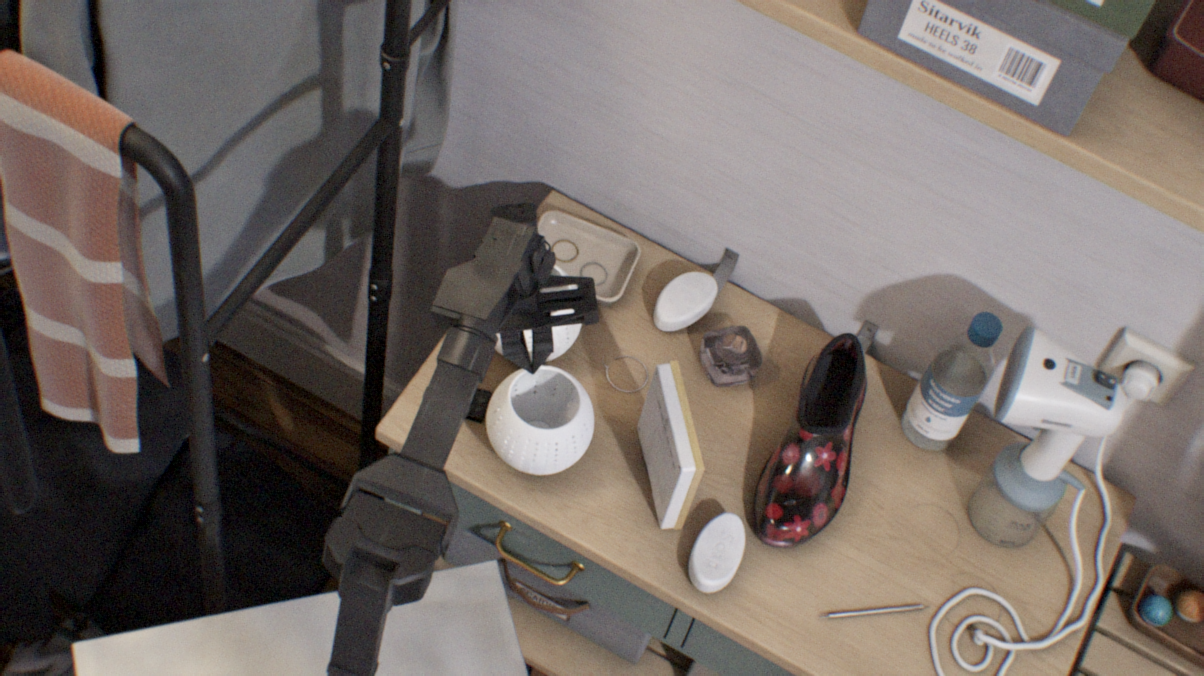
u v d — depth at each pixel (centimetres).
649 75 197.7
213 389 287.2
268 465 248.5
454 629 197.2
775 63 186.8
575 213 216.2
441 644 196.0
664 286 212.0
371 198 211.5
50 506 234.1
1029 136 136.5
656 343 207.3
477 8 203.8
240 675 190.6
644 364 205.4
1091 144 135.4
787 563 193.6
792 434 195.3
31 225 154.1
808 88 187.0
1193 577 214.3
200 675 190.0
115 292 156.0
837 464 195.7
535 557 202.0
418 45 194.3
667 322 206.3
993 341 188.7
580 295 176.4
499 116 216.1
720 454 200.1
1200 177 135.2
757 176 200.9
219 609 203.1
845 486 197.8
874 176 191.7
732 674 199.0
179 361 258.1
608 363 204.7
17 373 244.7
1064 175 178.3
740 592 190.8
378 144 176.5
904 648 190.0
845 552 195.5
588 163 214.2
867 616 191.5
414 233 243.8
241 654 191.9
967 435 206.5
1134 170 134.6
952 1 131.5
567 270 210.6
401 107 176.4
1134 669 204.0
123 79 166.7
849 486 200.3
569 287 197.9
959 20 132.4
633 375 204.3
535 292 172.5
